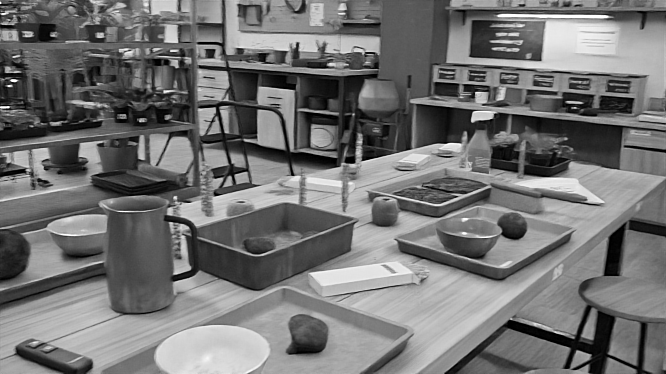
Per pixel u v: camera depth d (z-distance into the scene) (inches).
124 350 34.91
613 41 175.69
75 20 177.05
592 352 86.89
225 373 32.32
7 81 258.35
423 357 35.15
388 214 58.44
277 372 32.94
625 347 99.58
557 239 52.78
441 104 186.25
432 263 49.74
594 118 159.62
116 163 184.35
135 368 32.20
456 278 46.79
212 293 42.86
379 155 218.78
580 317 110.05
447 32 206.01
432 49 200.27
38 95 355.27
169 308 40.36
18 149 122.07
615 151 180.06
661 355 97.25
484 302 42.68
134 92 150.67
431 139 205.30
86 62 304.62
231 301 41.69
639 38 171.64
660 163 152.43
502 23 194.87
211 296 42.38
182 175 159.07
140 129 145.72
